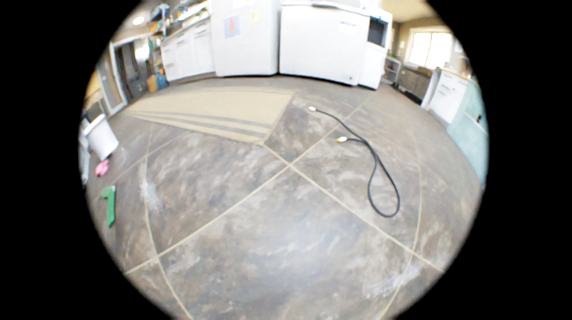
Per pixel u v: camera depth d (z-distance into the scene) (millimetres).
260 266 148
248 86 892
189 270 112
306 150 366
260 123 462
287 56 1041
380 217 204
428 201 199
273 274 138
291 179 290
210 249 157
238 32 825
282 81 1026
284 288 118
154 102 868
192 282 95
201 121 478
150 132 431
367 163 330
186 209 207
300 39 892
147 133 425
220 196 245
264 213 226
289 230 202
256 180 284
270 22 734
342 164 327
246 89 814
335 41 820
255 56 988
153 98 1050
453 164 299
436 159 338
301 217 222
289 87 871
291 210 233
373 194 251
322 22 721
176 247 138
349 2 706
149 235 130
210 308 63
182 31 868
